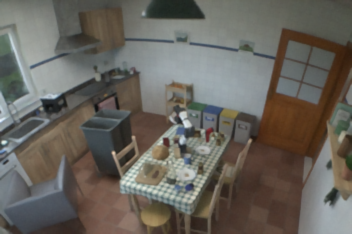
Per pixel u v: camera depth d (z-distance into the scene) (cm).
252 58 312.5
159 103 422.2
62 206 203.2
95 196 283.9
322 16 235.0
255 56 308.8
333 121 190.4
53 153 265.2
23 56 202.9
